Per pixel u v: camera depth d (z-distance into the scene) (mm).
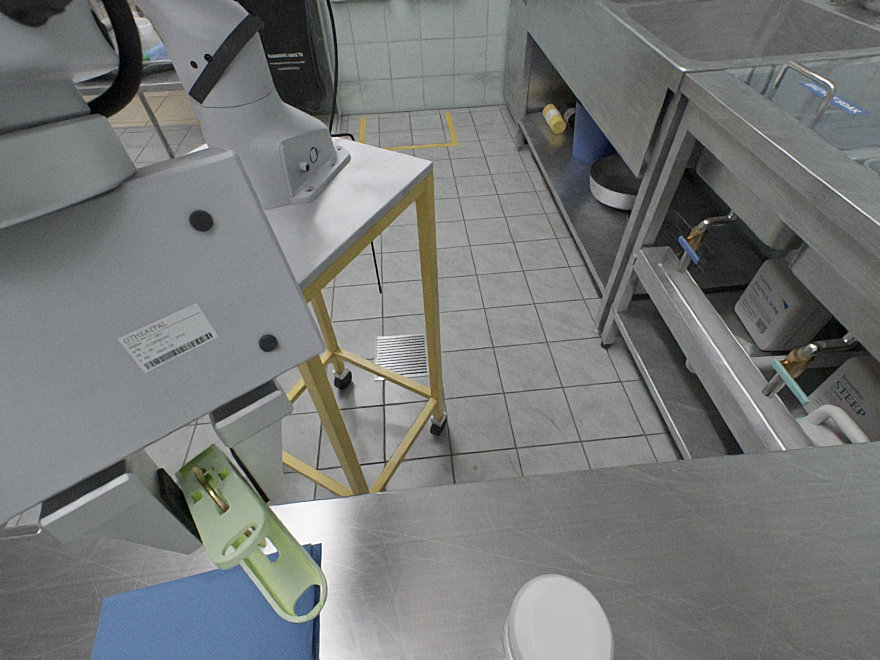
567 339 1669
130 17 117
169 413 144
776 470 392
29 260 113
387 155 775
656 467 395
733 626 318
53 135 102
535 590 282
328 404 730
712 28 1407
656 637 315
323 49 2731
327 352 1392
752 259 1640
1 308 114
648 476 390
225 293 141
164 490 163
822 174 704
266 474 179
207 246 134
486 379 1557
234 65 550
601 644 263
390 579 342
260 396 163
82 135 109
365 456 1376
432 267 907
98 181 111
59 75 109
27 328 118
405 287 1880
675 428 1195
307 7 2312
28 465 128
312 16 2424
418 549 355
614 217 1835
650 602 328
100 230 119
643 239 1269
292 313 156
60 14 97
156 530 161
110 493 143
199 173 127
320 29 2655
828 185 685
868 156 735
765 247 1645
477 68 2893
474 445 1392
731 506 372
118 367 132
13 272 112
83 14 105
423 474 1333
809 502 374
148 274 128
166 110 3120
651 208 1214
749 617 322
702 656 308
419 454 1376
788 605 326
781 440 941
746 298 1400
